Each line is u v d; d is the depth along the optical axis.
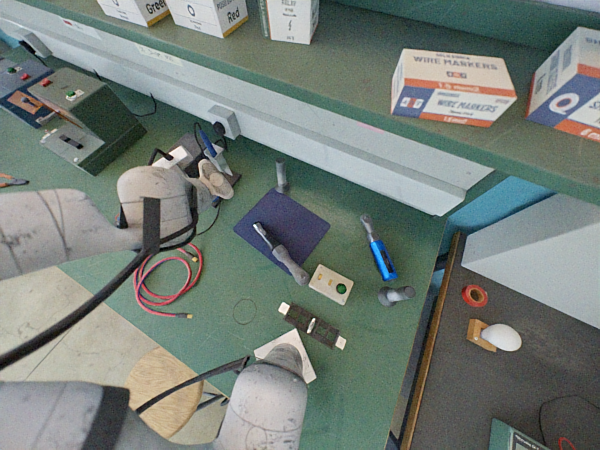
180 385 0.279
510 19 0.288
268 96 0.605
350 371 0.504
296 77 0.271
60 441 0.121
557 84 0.208
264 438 0.201
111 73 0.877
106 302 0.576
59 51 0.945
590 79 0.189
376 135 0.536
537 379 0.536
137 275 0.607
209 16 0.296
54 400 0.133
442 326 0.589
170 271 0.611
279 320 0.553
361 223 0.673
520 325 0.589
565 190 0.211
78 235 0.181
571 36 0.228
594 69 0.192
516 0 0.274
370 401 0.480
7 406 0.120
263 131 0.695
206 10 0.290
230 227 0.670
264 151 0.808
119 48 0.765
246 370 0.256
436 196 0.560
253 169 0.771
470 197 0.539
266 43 0.307
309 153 0.672
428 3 0.312
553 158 0.211
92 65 0.901
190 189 0.314
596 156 0.211
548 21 0.274
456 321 0.594
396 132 0.249
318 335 0.527
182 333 0.542
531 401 0.517
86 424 0.133
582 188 0.202
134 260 0.213
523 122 0.233
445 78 0.212
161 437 0.179
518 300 0.617
